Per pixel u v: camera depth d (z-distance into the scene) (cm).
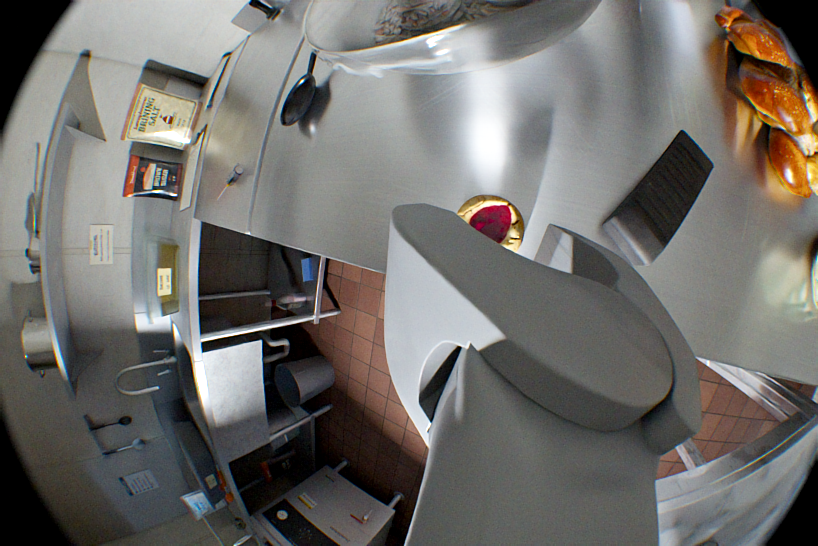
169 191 74.5
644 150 13.0
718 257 10.3
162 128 59.2
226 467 79.2
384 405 137.1
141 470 64.3
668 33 8.5
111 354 62.5
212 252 116.8
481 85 18.8
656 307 5.7
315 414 143.9
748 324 8.3
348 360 148.4
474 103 19.3
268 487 154.6
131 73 39.9
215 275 121.2
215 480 82.3
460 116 20.0
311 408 171.8
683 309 12.1
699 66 7.8
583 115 15.1
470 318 5.2
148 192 65.6
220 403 79.3
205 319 102.9
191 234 62.1
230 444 83.1
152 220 79.2
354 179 25.8
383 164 24.0
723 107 7.5
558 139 16.3
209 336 77.0
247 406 92.5
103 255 57.2
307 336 166.6
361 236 25.5
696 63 7.9
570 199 16.4
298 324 171.0
